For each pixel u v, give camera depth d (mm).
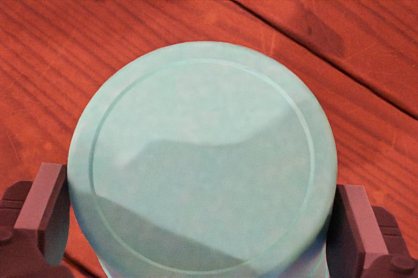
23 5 453
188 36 458
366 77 462
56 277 157
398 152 450
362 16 472
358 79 465
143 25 457
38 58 445
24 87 439
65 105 439
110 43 452
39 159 428
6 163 426
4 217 197
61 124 435
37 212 192
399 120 455
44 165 214
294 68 458
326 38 465
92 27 453
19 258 172
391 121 455
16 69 442
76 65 446
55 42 449
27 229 185
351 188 217
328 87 457
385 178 445
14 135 431
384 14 473
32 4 454
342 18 470
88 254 417
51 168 213
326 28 467
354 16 471
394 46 468
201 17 462
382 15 473
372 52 466
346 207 207
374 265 181
